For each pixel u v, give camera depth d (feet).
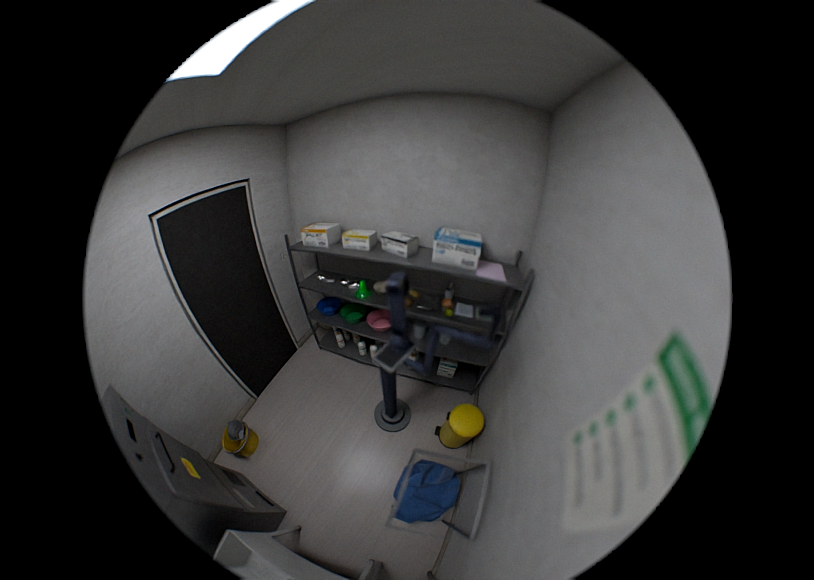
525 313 3.666
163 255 1.718
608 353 1.113
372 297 5.197
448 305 4.830
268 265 5.150
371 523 2.522
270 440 3.976
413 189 4.132
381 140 3.591
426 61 1.427
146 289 1.354
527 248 4.022
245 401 4.500
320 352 7.295
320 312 6.546
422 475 3.350
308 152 4.118
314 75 1.507
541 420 1.891
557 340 2.182
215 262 3.269
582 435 1.028
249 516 1.112
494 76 1.510
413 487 3.232
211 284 3.260
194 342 2.807
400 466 4.038
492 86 1.868
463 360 5.118
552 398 1.857
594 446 0.796
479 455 3.474
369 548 1.830
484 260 4.420
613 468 0.440
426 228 4.600
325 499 2.914
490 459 2.833
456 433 3.697
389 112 3.112
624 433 0.545
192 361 2.696
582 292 1.768
